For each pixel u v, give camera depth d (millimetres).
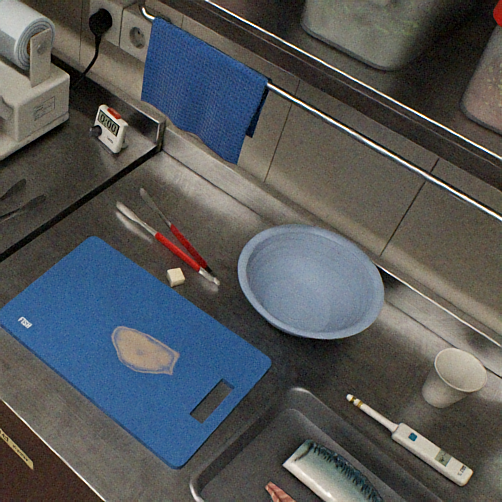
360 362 1169
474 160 714
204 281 1264
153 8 1296
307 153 1221
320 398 1077
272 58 826
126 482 1038
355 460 1063
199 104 982
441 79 765
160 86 1018
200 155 1391
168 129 1419
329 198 1241
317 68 790
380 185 1148
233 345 1170
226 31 853
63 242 1313
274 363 1165
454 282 1146
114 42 1362
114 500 1022
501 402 1129
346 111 1117
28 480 1295
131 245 1312
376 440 1086
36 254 1294
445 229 1104
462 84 761
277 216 1329
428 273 1174
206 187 1406
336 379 1149
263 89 889
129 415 1090
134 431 1074
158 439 1067
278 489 1025
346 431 1059
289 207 1295
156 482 1039
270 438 1083
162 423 1083
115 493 1028
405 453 1074
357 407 1119
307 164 1235
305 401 1095
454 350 1092
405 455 1072
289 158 1257
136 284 1242
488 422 1107
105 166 1436
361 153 1140
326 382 1145
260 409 1064
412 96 747
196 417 1104
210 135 993
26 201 1373
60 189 1394
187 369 1141
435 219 1107
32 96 1372
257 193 1334
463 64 783
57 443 1073
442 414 1114
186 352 1161
